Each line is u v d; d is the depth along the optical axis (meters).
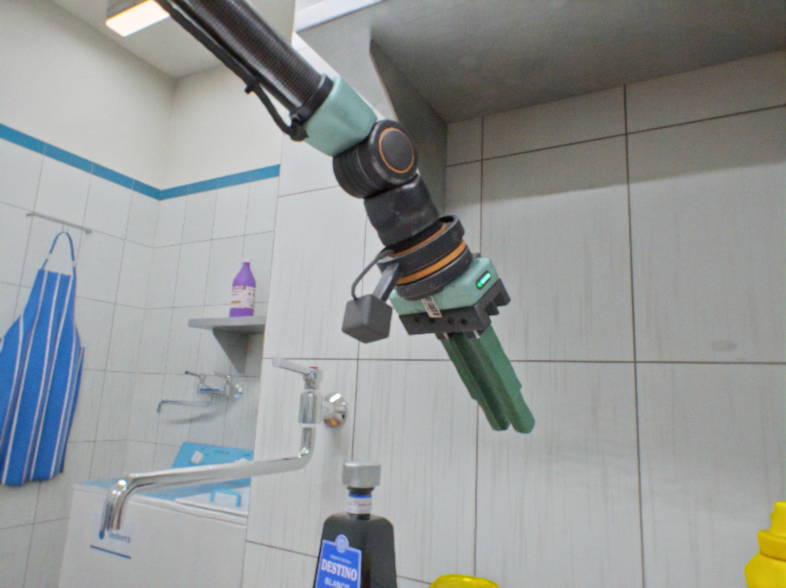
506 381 0.413
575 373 0.685
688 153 0.669
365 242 0.885
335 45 0.670
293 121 0.340
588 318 0.690
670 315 0.644
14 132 2.093
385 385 0.815
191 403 2.163
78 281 2.281
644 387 0.643
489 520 0.702
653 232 0.671
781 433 0.571
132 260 2.507
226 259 2.341
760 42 0.627
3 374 1.963
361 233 0.892
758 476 0.574
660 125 0.692
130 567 1.568
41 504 2.108
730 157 0.645
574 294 0.704
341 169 0.372
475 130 0.823
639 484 0.626
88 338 2.306
